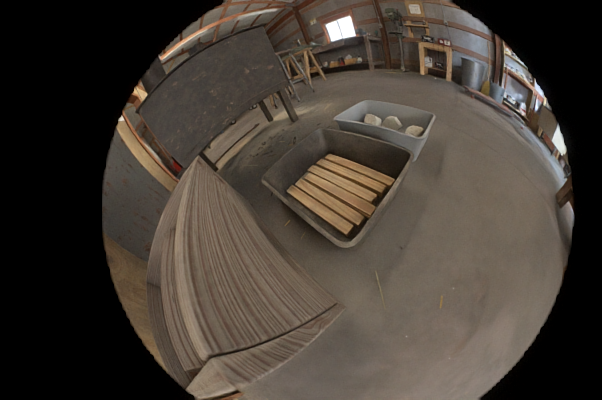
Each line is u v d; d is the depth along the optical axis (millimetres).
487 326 89
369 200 307
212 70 188
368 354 160
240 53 219
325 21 1082
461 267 195
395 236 273
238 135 1101
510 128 336
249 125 1171
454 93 706
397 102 614
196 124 299
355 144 345
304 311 118
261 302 83
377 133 350
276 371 146
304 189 372
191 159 359
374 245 275
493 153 294
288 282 161
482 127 385
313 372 147
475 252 196
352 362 155
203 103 268
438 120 456
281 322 77
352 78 1364
